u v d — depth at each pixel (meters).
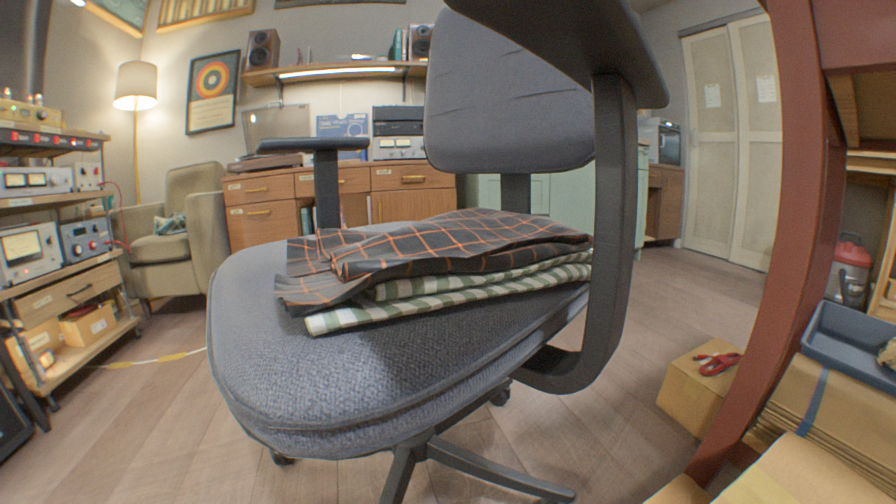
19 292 0.252
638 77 0.156
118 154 0.996
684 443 0.471
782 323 0.186
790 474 0.093
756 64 1.229
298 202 1.301
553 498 0.358
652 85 0.168
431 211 1.494
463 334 0.187
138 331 0.799
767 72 1.169
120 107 0.924
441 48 0.560
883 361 0.180
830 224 0.315
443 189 1.486
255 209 1.213
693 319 1.036
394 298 0.195
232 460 0.432
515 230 0.345
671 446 0.475
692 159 2.075
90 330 0.536
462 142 0.541
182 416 0.503
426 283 0.202
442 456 0.438
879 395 0.114
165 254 0.902
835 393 0.153
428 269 0.202
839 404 0.138
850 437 0.100
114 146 0.950
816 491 0.071
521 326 0.219
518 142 0.457
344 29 1.481
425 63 1.504
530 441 0.574
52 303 0.364
